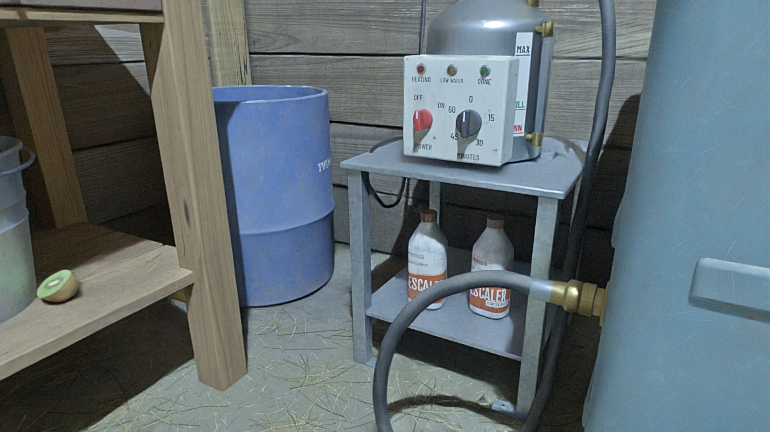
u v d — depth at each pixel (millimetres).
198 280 891
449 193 1385
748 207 352
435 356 1074
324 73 1467
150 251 989
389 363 692
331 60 1441
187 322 1208
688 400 415
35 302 789
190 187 822
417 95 828
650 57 382
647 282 406
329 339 1137
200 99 806
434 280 977
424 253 963
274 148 1135
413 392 963
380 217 1528
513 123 820
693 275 383
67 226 1108
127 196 1314
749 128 338
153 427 882
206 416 907
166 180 848
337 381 996
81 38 1148
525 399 874
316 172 1239
